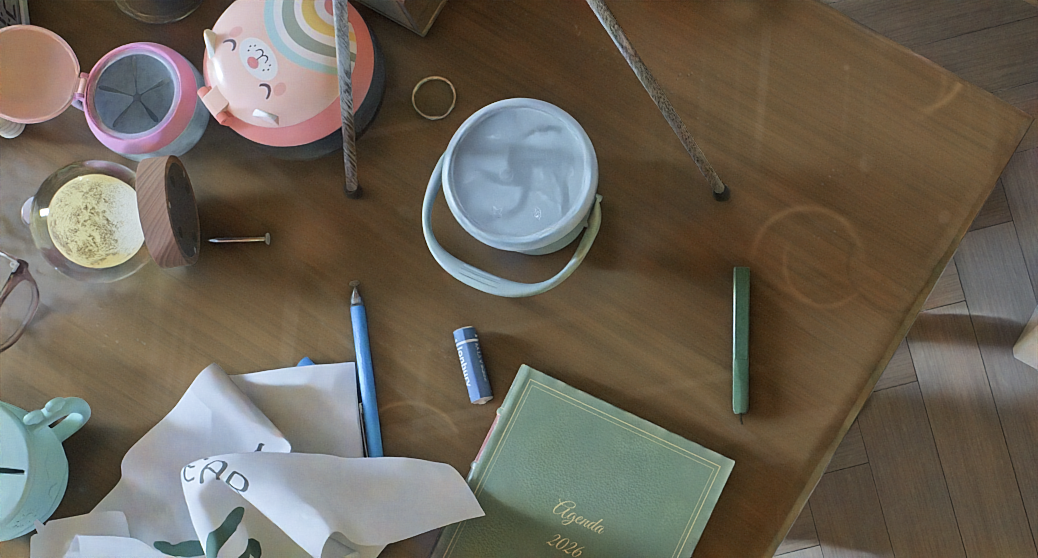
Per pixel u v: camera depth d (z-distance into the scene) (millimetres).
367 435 967
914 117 984
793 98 990
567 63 1002
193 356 988
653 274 979
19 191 1010
